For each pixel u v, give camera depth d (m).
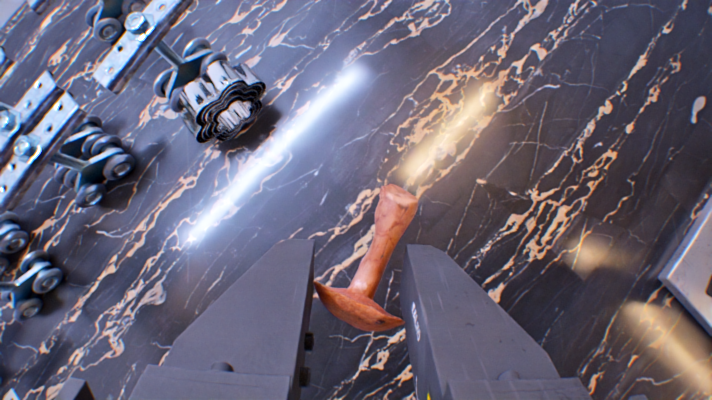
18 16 0.494
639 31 0.401
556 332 0.357
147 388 0.076
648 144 0.378
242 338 0.101
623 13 0.406
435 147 0.399
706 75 0.384
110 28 0.440
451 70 0.411
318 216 0.397
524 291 0.367
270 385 0.080
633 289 0.356
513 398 0.080
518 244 0.375
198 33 0.449
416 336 0.122
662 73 0.390
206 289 0.395
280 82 0.427
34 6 0.343
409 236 0.386
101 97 0.448
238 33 0.443
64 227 0.423
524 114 0.396
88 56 0.462
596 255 0.365
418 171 0.396
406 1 0.431
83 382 0.080
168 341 0.389
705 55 0.388
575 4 0.413
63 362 0.395
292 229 0.398
